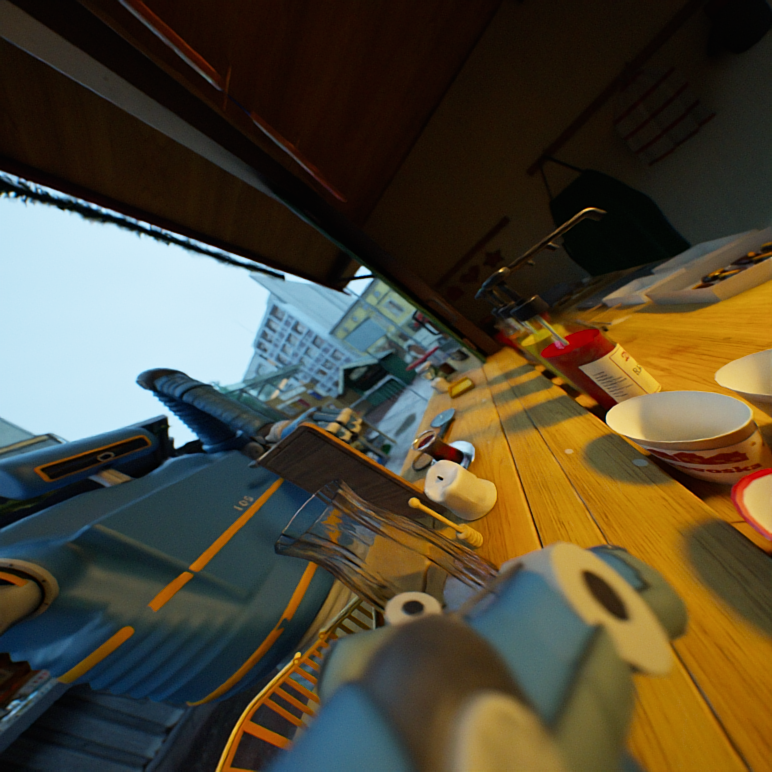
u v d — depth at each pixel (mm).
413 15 704
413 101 899
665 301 431
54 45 305
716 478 172
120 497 426
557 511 202
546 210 1044
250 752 943
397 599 92
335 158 942
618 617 51
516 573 65
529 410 369
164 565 355
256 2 563
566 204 987
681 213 938
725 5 650
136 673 307
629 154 883
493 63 842
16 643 296
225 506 494
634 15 716
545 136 913
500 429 379
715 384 244
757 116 762
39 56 304
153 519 390
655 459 221
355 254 716
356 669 64
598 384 255
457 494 239
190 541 395
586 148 903
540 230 1092
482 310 1395
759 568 113
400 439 3347
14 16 276
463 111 933
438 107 945
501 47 817
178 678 320
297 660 173
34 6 266
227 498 515
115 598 317
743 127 782
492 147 971
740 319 294
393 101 868
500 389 523
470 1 736
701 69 740
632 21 723
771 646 96
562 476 228
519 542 201
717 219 921
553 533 189
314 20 626
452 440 464
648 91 756
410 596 94
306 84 723
